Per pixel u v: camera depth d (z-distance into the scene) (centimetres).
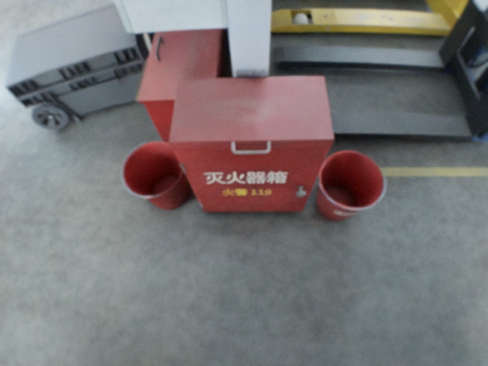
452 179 127.1
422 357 97.5
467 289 106.6
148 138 141.8
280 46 166.4
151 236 120.7
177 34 115.4
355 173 116.0
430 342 99.5
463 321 101.6
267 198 105.6
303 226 120.4
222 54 120.0
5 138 146.3
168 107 105.0
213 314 107.2
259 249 117.0
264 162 81.2
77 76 124.7
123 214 125.3
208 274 113.5
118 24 126.4
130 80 138.2
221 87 78.5
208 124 73.4
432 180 127.3
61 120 140.8
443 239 115.7
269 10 62.1
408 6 182.7
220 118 74.1
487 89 118.2
